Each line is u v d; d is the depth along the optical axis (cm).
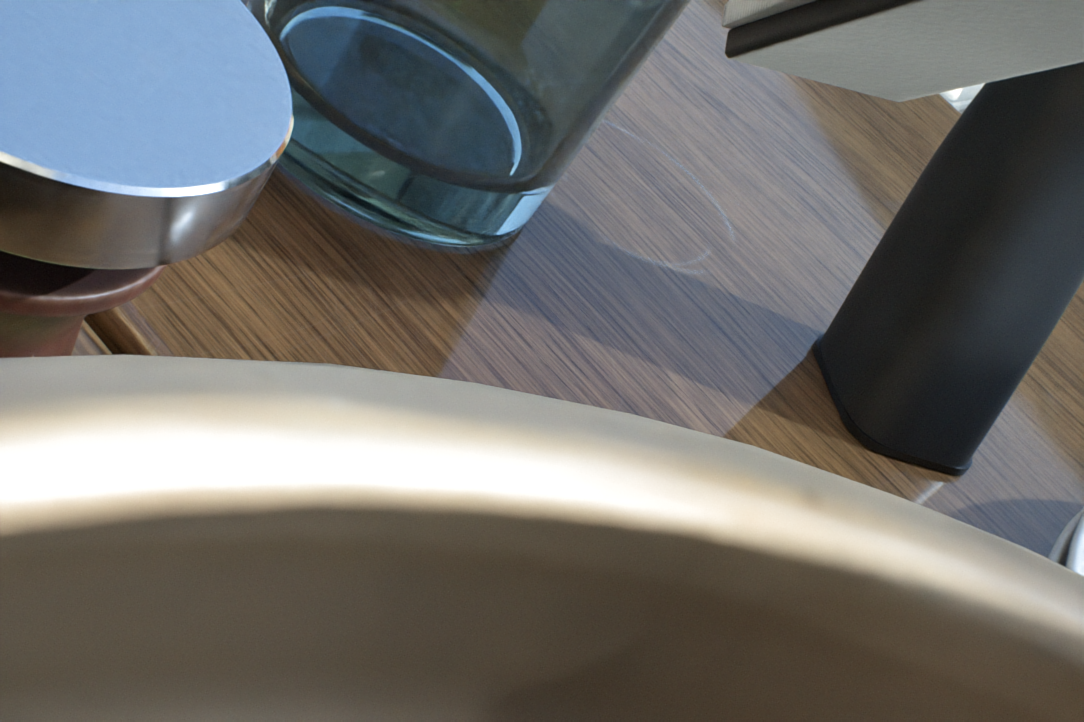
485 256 40.7
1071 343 52.7
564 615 14.9
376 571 13.8
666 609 15.1
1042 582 16.1
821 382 44.0
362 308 37.0
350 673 14.5
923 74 12.2
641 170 47.2
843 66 12.3
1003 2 10.3
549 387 38.3
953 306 41.5
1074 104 39.7
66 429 11.8
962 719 16.3
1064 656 16.0
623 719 15.9
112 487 12.0
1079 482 46.9
